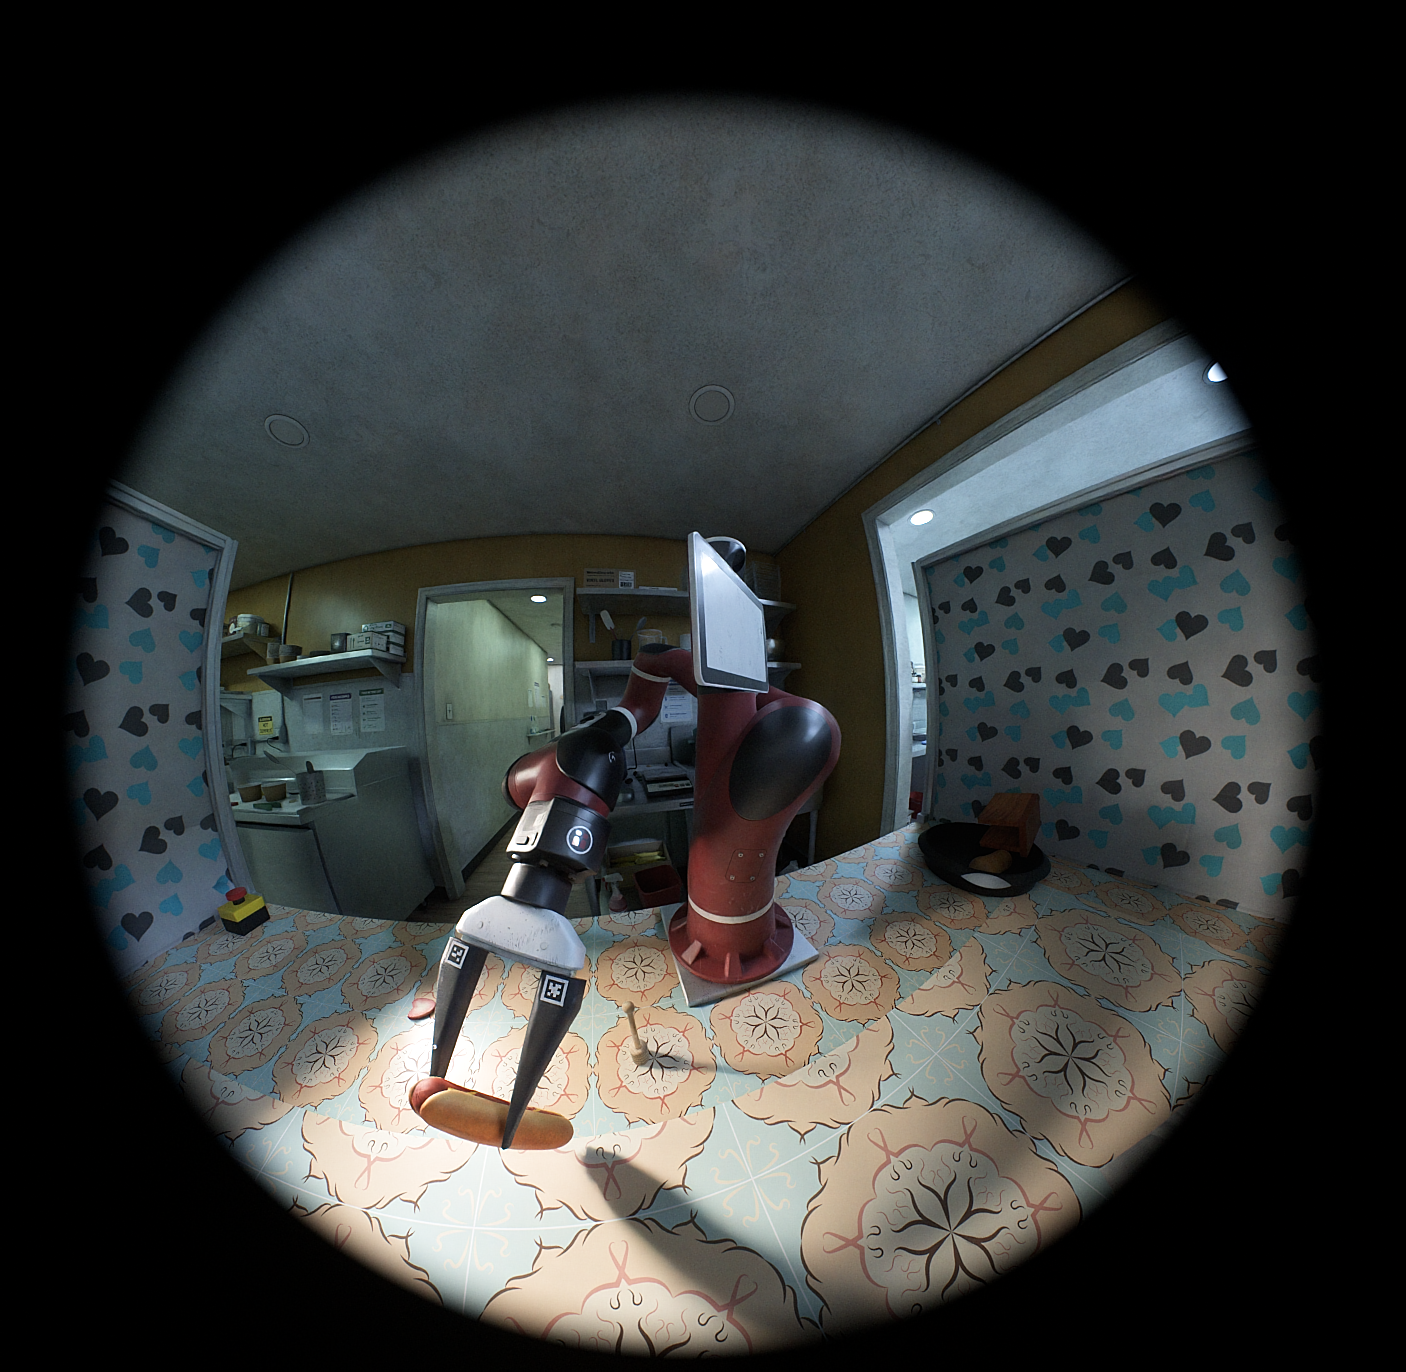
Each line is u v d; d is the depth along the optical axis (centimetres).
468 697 196.0
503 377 50.0
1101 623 25.7
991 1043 12.1
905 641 110.4
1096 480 47.4
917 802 178.2
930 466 71.0
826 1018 22.2
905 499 87.9
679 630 175.9
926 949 27.9
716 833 30.3
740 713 33.3
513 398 59.0
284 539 64.4
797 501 131.4
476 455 78.4
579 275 25.8
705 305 37.6
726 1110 13.7
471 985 13.5
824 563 145.4
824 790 162.2
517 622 301.3
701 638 25.0
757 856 29.7
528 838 19.8
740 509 141.6
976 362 34.1
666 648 60.9
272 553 66.3
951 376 42.7
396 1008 17.4
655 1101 14.7
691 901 35.7
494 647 248.0
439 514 105.0
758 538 172.6
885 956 29.1
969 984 19.9
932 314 26.2
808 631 168.4
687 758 175.7
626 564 164.2
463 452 74.5
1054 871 31.1
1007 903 29.6
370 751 99.3
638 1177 7.8
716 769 33.7
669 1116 13.3
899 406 61.9
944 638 63.3
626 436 87.1
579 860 18.9
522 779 30.4
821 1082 15.0
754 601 41.2
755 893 31.6
